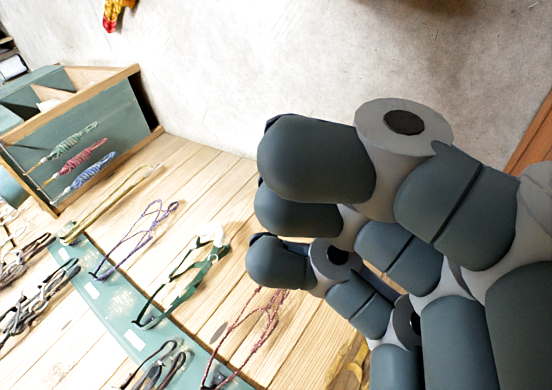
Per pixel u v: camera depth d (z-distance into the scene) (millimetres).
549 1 386
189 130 1508
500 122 580
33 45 2169
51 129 1098
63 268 978
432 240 56
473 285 54
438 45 560
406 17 561
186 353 712
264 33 823
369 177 59
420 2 522
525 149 515
